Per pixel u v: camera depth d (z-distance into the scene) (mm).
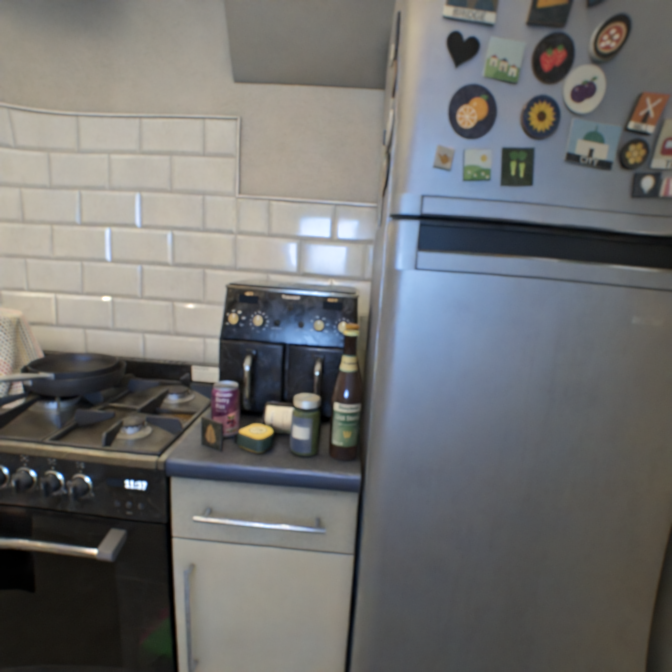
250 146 1359
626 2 646
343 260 1408
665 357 747
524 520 823
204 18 1287
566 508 814
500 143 691
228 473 911
